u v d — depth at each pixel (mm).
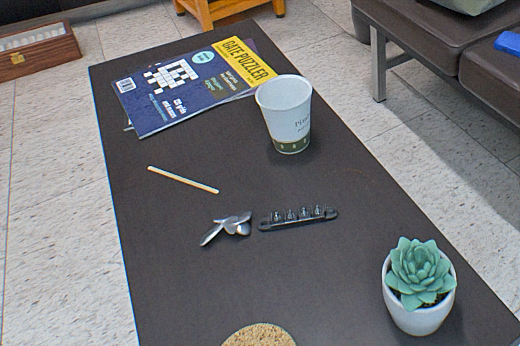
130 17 2135
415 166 1314
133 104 864
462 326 522
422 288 477
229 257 602
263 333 515
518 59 976
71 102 1603
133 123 818
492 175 1280
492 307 539
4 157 1384
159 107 854
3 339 942
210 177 718
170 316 539
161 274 584
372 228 634
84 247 1118
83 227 1167
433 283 487
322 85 1652
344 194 684
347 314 536
